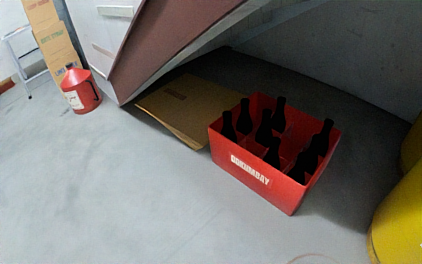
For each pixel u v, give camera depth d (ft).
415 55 2.176
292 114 2.330
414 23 1.971
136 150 2.761
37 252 1.737
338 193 2.055
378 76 2.782
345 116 2.920
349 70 3.120
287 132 2.360
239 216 2.013
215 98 3.253
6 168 2.659
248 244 1.800
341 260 1.559
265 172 1.840
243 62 4.332
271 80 3.748
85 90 3.258
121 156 2.702
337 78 3.370
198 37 1.155
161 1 1.178
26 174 2.553
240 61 4.374
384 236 1.275
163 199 2.212
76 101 3.265
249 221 1.965
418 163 1.126
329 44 3.141
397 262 1.106
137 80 2.192
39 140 3.090
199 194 2.231
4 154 2.906
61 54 3.568
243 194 2.188
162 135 2.929
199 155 2.623
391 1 2.053
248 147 2.336
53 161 2.714
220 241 1.845
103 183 2.401
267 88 3.566
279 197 1.889
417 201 0.995
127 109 3.455
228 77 3.915
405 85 2.500
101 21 2.127
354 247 1.618
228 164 2.268
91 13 2.241
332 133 2.046
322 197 2.051
